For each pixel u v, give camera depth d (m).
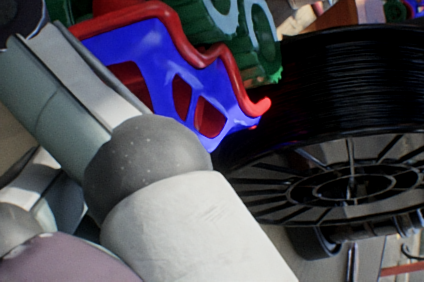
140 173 0.114
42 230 0.111
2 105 0.327
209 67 0.358
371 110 0.418
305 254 0.665
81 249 0.104
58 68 0.125
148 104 0.378
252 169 0.447
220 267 0.102
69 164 0.122
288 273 0.110
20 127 0.336
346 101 0.423
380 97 0.422
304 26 0.901
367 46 0.434
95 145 0.118
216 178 0.117
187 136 0.120
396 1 1.579
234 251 0.105
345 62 0.429
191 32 0.342
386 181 0.500
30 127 0.126
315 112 0.429
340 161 0.446
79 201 0.134
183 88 0.372
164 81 0.329
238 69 0.382
